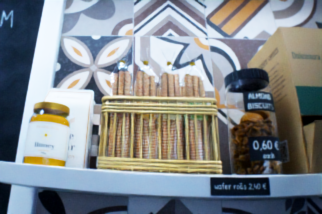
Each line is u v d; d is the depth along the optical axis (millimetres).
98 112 756
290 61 536
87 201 661
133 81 782
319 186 402
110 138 560
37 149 519
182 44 814
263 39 790
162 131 555
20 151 707
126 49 829
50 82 785
